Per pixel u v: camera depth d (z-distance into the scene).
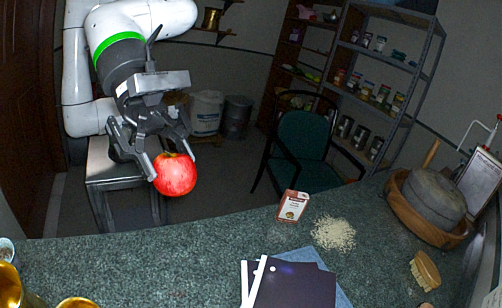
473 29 1.021
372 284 0.417
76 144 1.520
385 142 1.584
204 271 0.385
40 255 0.273
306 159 1.771
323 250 0.492
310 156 1.813
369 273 0.446
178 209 1.584
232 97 2.571
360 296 0.387
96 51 0.284
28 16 0.687
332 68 2.082
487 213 0.714
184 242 0.430
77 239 0.343
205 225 0.485
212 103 2.219
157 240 0.414
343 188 0.747
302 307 0.313
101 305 0.258
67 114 0.586
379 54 1.529
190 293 0.337
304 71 2.815
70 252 0.313
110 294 0.282
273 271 0.371
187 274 0.369
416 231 0.586
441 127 1.446
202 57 2.323
